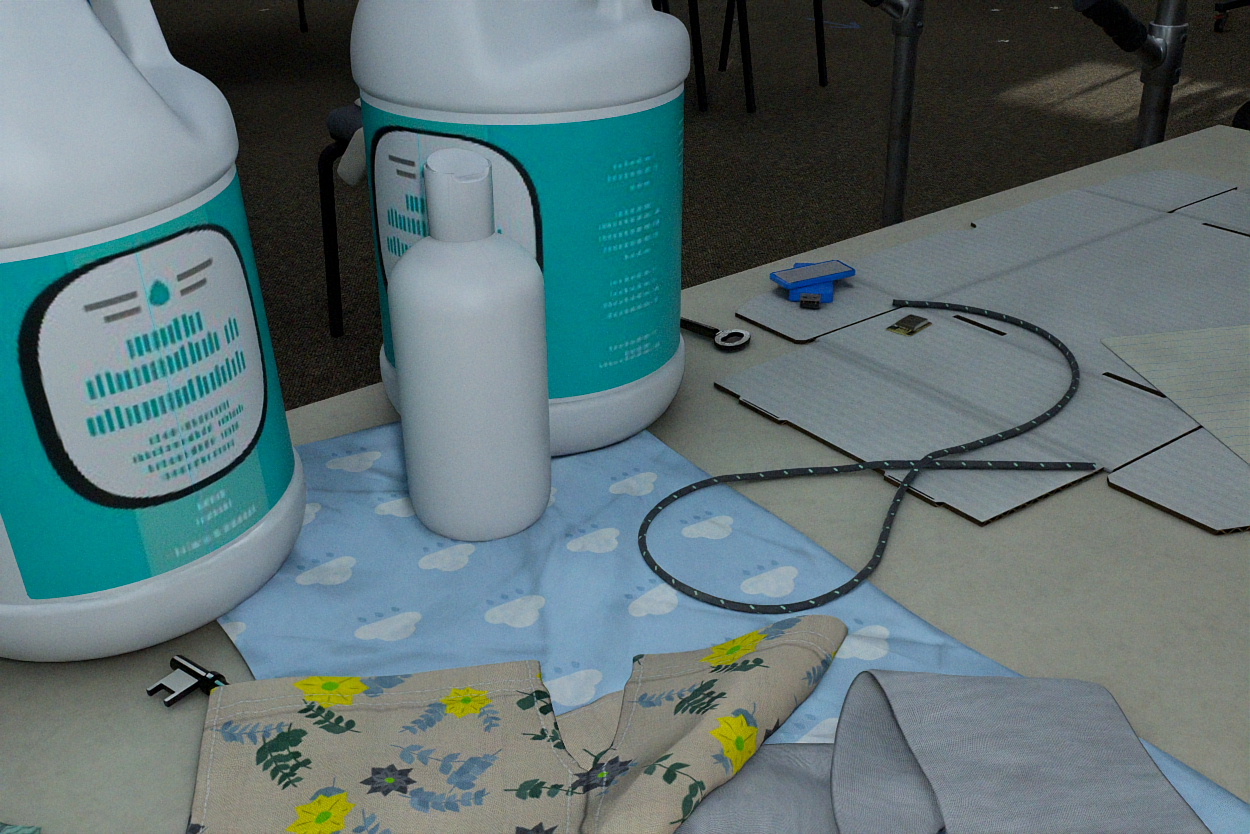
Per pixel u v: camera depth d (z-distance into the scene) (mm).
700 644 496
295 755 438
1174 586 525
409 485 567
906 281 819
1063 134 3817
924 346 731
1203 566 537
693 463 625
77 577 471
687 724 427
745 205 3314
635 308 604
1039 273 825
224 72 4871
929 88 4363
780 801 393
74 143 413
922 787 411
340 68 4885
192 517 484
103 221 424
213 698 463
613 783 408
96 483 458
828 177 3507
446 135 552
